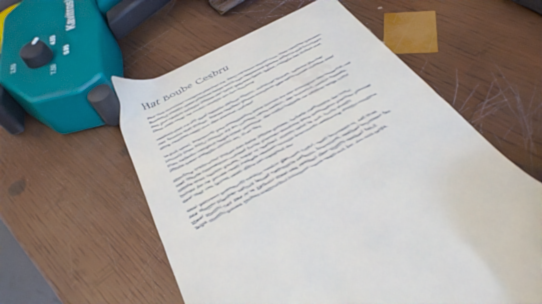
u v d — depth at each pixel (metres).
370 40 0.366
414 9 0.380
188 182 0.317
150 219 0.307
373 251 0.264
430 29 0.363
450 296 0.242
